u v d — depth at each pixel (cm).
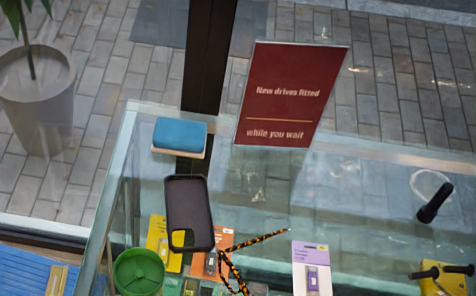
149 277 70.9
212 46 96.6
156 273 71.3
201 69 101.4
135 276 70.5
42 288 126.3
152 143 84.1
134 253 72.5
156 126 83.5
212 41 95.7
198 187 80.0
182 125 83.6
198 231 75.2
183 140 81.8
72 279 128.0
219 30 93.5
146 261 72.3
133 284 70.2
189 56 99.4
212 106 108.6
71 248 170.3
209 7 90.2
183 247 72.3
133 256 72.7
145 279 70.7
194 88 105.6
